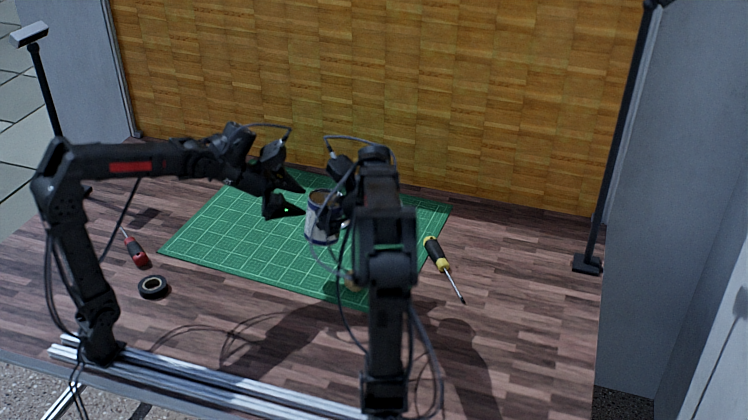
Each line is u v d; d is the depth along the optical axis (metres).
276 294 1.548
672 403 1.986
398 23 1.650
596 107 1.617
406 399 1.178
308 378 1.358
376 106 1.797
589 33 1.527
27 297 1.533
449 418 1.285
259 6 1.737
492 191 1.835
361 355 1.406
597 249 1.685
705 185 1.804
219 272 1.606
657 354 2.166
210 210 1.794
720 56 1.615
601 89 1.589
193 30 1.837
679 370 1.983
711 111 1.692
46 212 1.133
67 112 2.392
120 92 2.010
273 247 1.676
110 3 1.869
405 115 1.786
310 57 1.775
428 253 1.647
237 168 1.349
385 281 0.998
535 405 1.310
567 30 1.538
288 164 1.980
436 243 1.648
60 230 1.161
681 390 1.907
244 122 1.958
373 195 1.077
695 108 1.700
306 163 1.973
